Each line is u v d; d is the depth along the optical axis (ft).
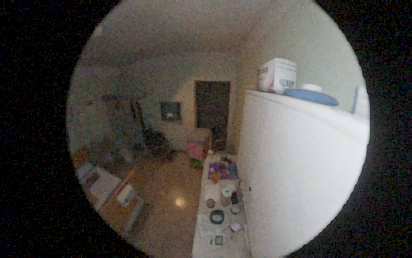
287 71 1.122
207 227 1.763
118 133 6.941
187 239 2.557
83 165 2.584
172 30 3.287
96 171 3.091
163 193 4.973
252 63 3.719
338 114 0.267
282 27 1.379
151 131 8.197
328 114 0.332
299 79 1.288
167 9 1.835
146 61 6.748
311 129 0.459
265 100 1.168
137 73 7.072
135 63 6.732
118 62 5.403
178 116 8.021
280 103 0.870
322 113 0.375
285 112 0.758
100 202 1.691
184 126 8.698
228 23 2.984
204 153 7.084
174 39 4.251
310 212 0.281
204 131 8.159
